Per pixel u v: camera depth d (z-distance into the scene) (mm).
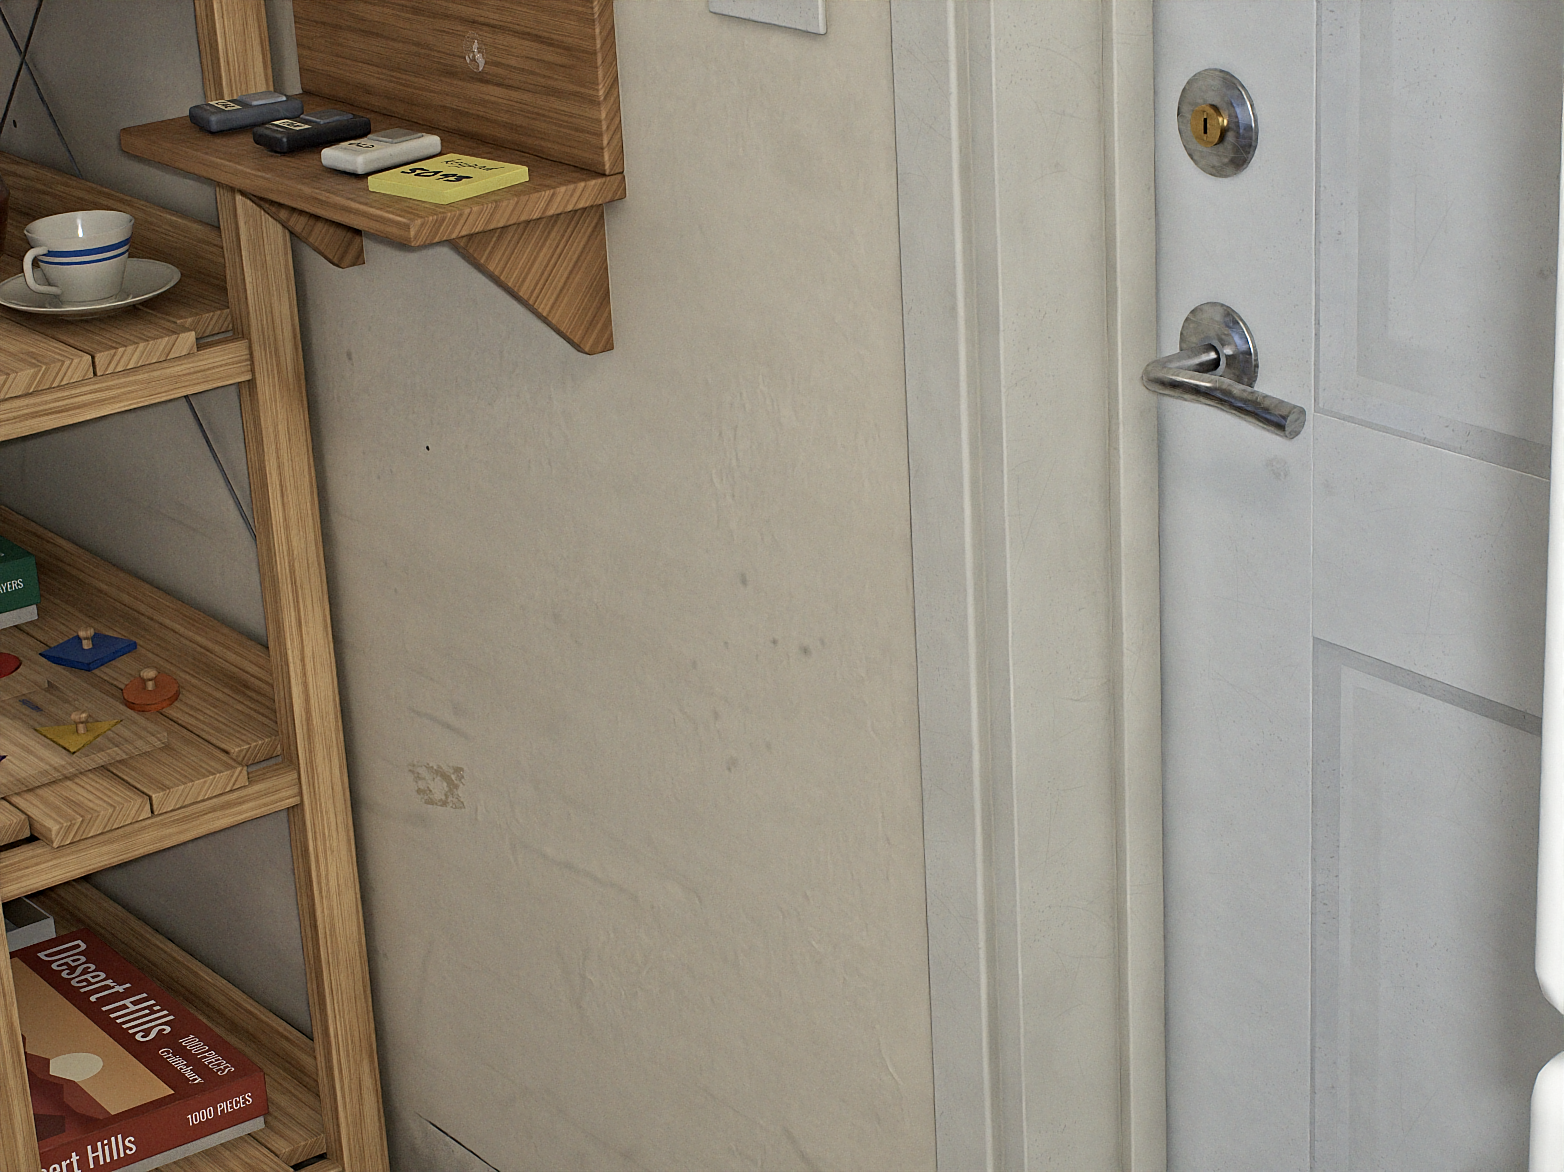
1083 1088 2153
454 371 2472
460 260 2423
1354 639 1938
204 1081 2872
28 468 3173
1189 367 1941
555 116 2241
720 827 2337
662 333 2234
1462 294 1804
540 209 2183
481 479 2481
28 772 2681
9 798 2664
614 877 2475
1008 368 1950
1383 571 1904
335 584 2718
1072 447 1999
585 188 2201
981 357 1960
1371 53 1817
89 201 2851
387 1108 2898
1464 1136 1975
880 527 2092
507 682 2529
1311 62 1846
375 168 2244
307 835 2758
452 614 2572
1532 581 1814
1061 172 1937
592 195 2206
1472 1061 1953
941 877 2109
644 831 2423
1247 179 1910
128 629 3007
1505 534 1821
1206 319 1958
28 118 2966
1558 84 1713
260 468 2652
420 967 2775
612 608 2378
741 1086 2406
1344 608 1938
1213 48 1905
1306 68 1850
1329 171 1863
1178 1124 2190
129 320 2608
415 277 2482
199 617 2899
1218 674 2042
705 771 2334
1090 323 1982
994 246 1924
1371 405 1886
